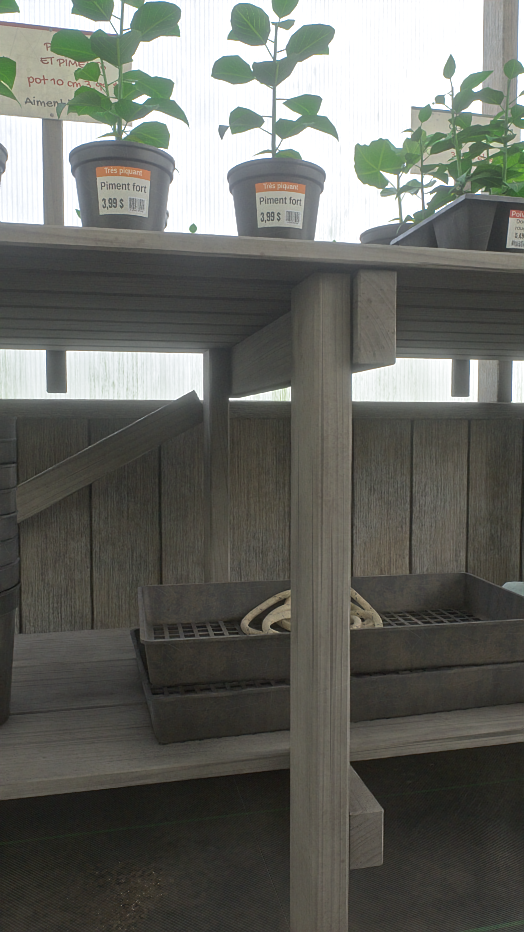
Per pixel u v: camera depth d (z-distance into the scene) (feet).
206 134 4.944
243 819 3.390
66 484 4.377
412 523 5.140
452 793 3.627
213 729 2.653
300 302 2.284
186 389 5.017
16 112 4.249
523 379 5.606
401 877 2.948
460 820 3.377
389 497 5.088
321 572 2.179
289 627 3.366
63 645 3.820
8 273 2.188
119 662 3.543
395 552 5.124
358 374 5.296
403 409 5.052
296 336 2.337
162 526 4.736
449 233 2.375
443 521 5.194
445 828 3.309
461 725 2.788
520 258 2.178
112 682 3.265
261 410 4.821
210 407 4.258
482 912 2.732
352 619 3.376
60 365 4.405
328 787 2.226
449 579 3.822
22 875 2.962
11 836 3.247
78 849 3.147
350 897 2.823
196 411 4.531
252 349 3.611
